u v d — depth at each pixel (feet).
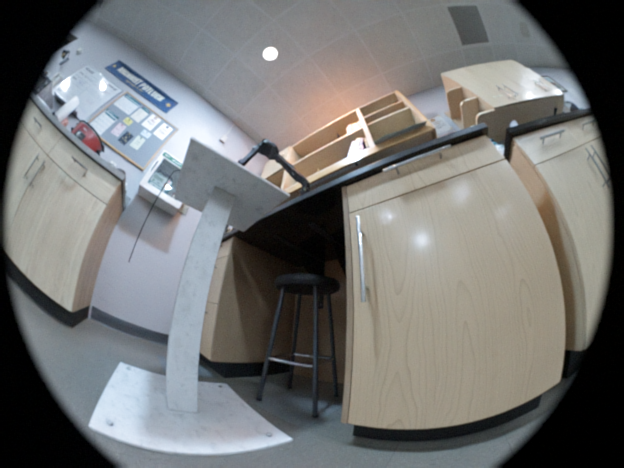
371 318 1.276
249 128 7.328
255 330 3.222
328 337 3.406
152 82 3.516
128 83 2.607
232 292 3.128
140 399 0.582
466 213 1.102
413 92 5.094
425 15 2.060
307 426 1.117
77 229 1.114
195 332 1.362
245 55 4.347
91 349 0.672
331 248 3.755
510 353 0.409
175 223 4.140
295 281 2.415
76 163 1.053
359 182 2.040
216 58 4.239
